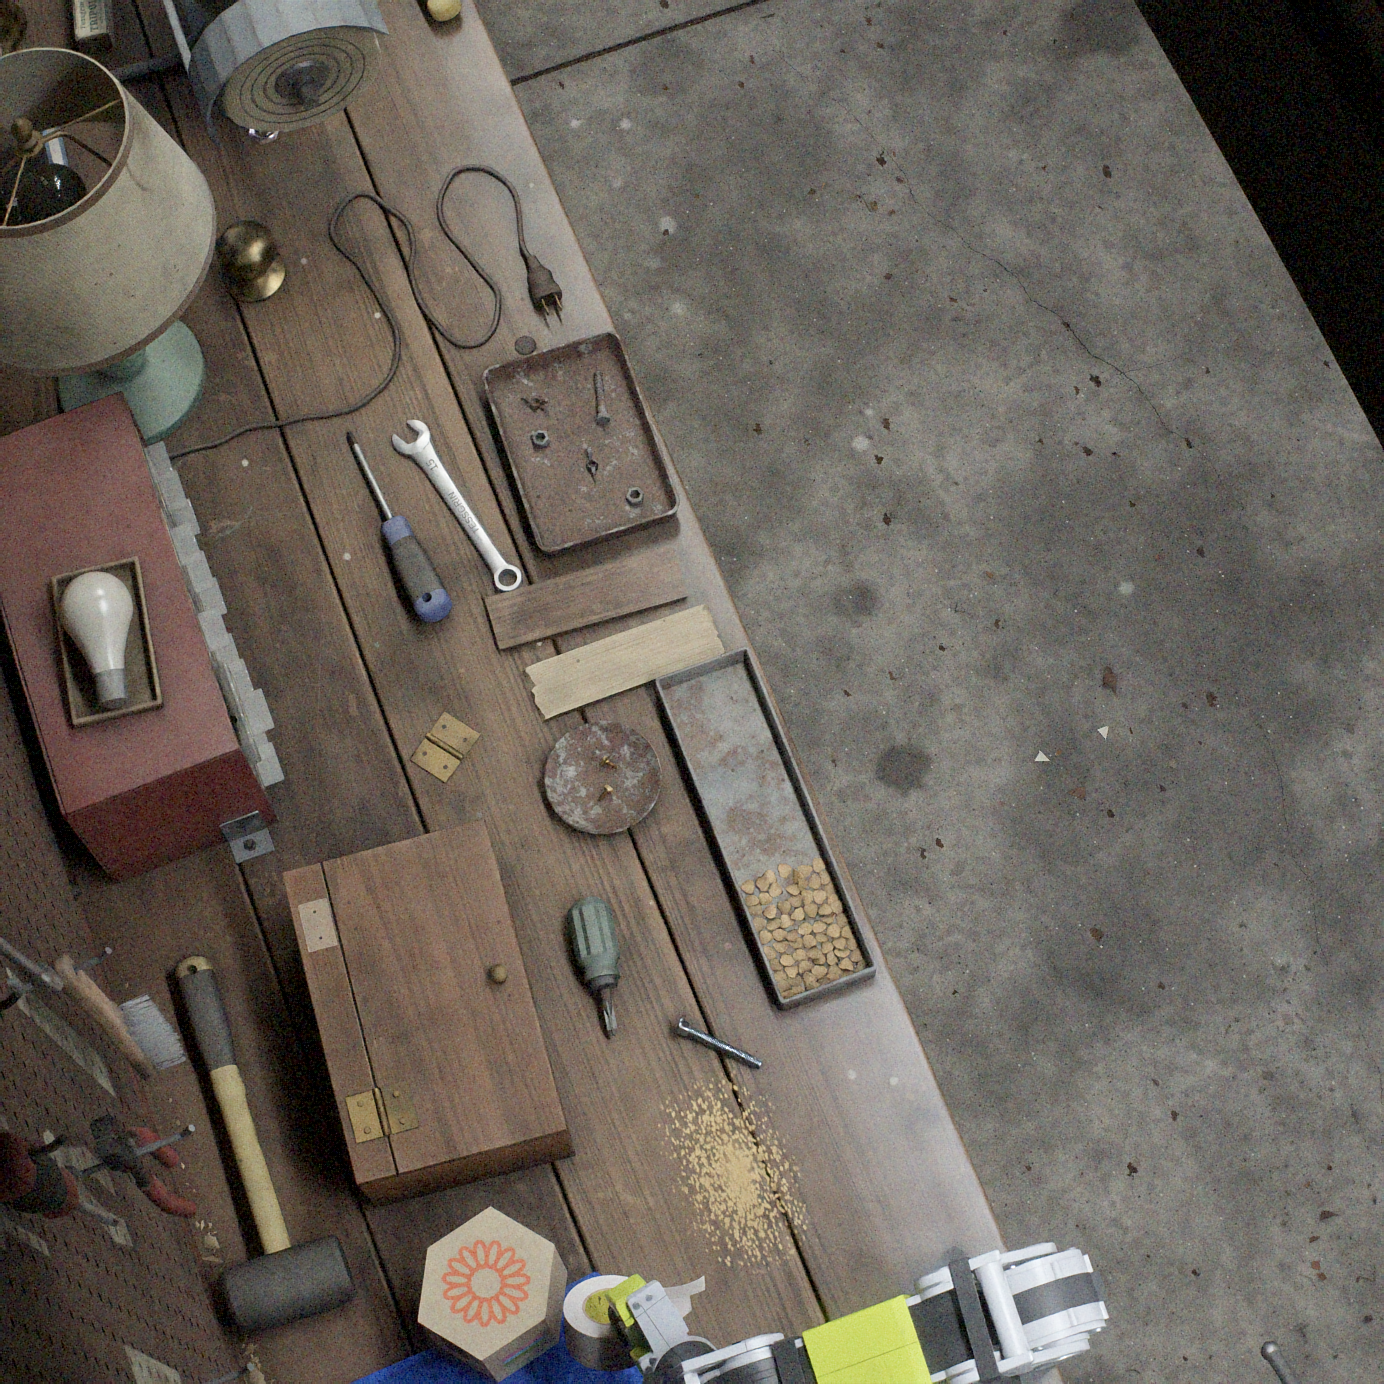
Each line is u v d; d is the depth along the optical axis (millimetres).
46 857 1955
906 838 3107
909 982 3046
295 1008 2143
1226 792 3121
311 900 2058
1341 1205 2943
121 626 2017
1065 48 3496
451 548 2284
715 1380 1807
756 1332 2045
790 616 3208
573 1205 2083
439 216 2397
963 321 3347
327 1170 2095
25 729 2199
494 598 2257
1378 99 968
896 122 3455
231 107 2230
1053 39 3502
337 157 2428
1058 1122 2985
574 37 3512
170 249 2044
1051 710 3161
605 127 3458
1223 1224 2939
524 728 2225
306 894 2060
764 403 3310
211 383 2346
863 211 3407
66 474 2108
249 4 2158
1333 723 3149
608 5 3530
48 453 2115
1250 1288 2912
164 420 2317
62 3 2502
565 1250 2070
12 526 2093
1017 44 3499
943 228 3396
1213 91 1013
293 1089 2119
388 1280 2087
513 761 2215
